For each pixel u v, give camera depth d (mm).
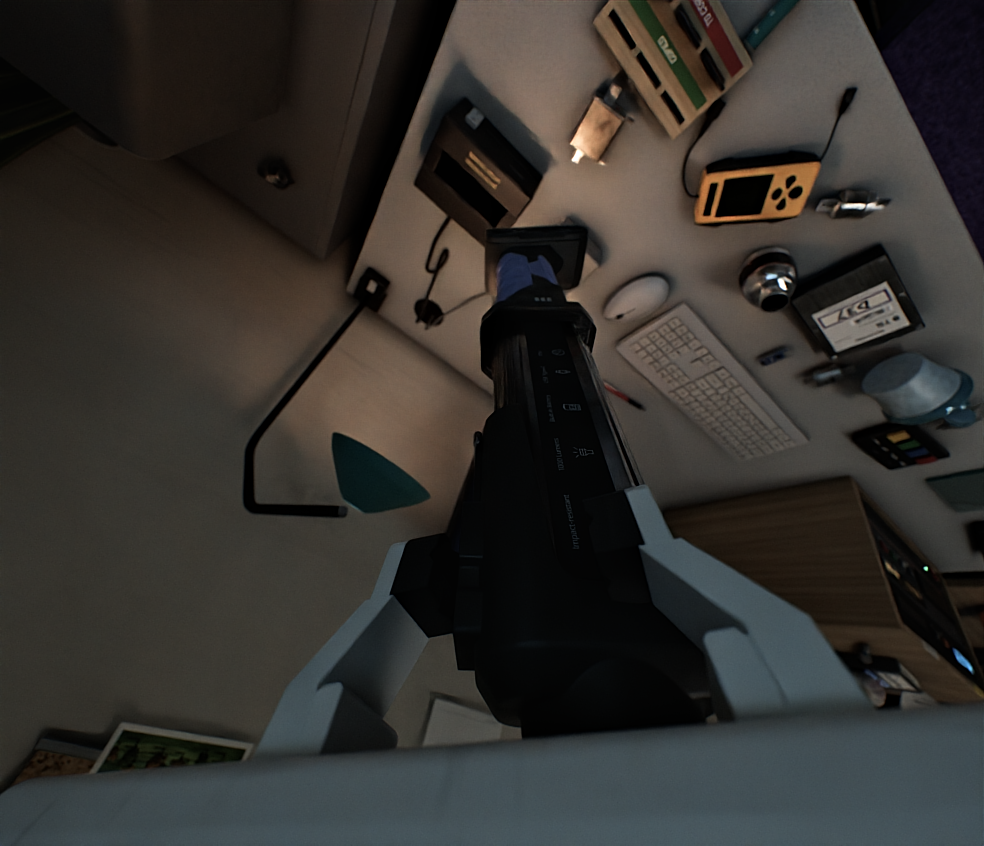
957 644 813
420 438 781
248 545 550
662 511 1126
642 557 67
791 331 577
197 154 670
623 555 68
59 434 480
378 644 75
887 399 542
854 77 362
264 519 573
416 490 332
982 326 496
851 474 778
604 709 63
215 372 607
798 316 556
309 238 744
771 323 576
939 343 528
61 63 345
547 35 401
